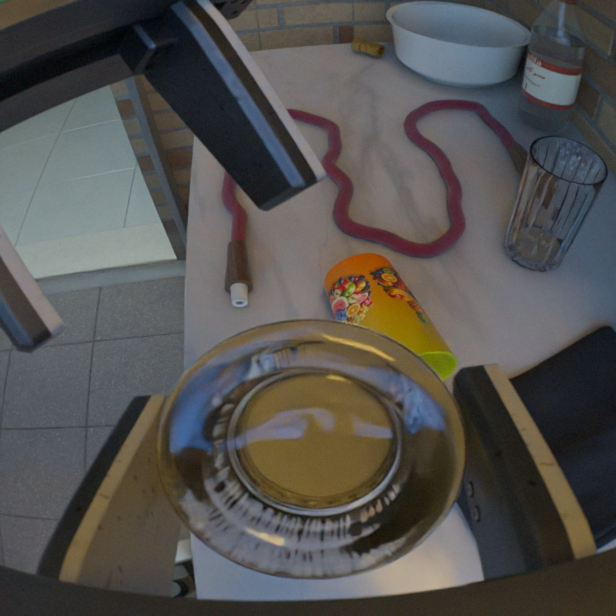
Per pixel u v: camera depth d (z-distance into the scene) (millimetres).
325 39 1028
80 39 94
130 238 1742
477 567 359
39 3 70
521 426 78
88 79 120
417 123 686
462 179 614
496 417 82
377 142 662
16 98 102
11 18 67
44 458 1285
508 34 742
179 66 113
